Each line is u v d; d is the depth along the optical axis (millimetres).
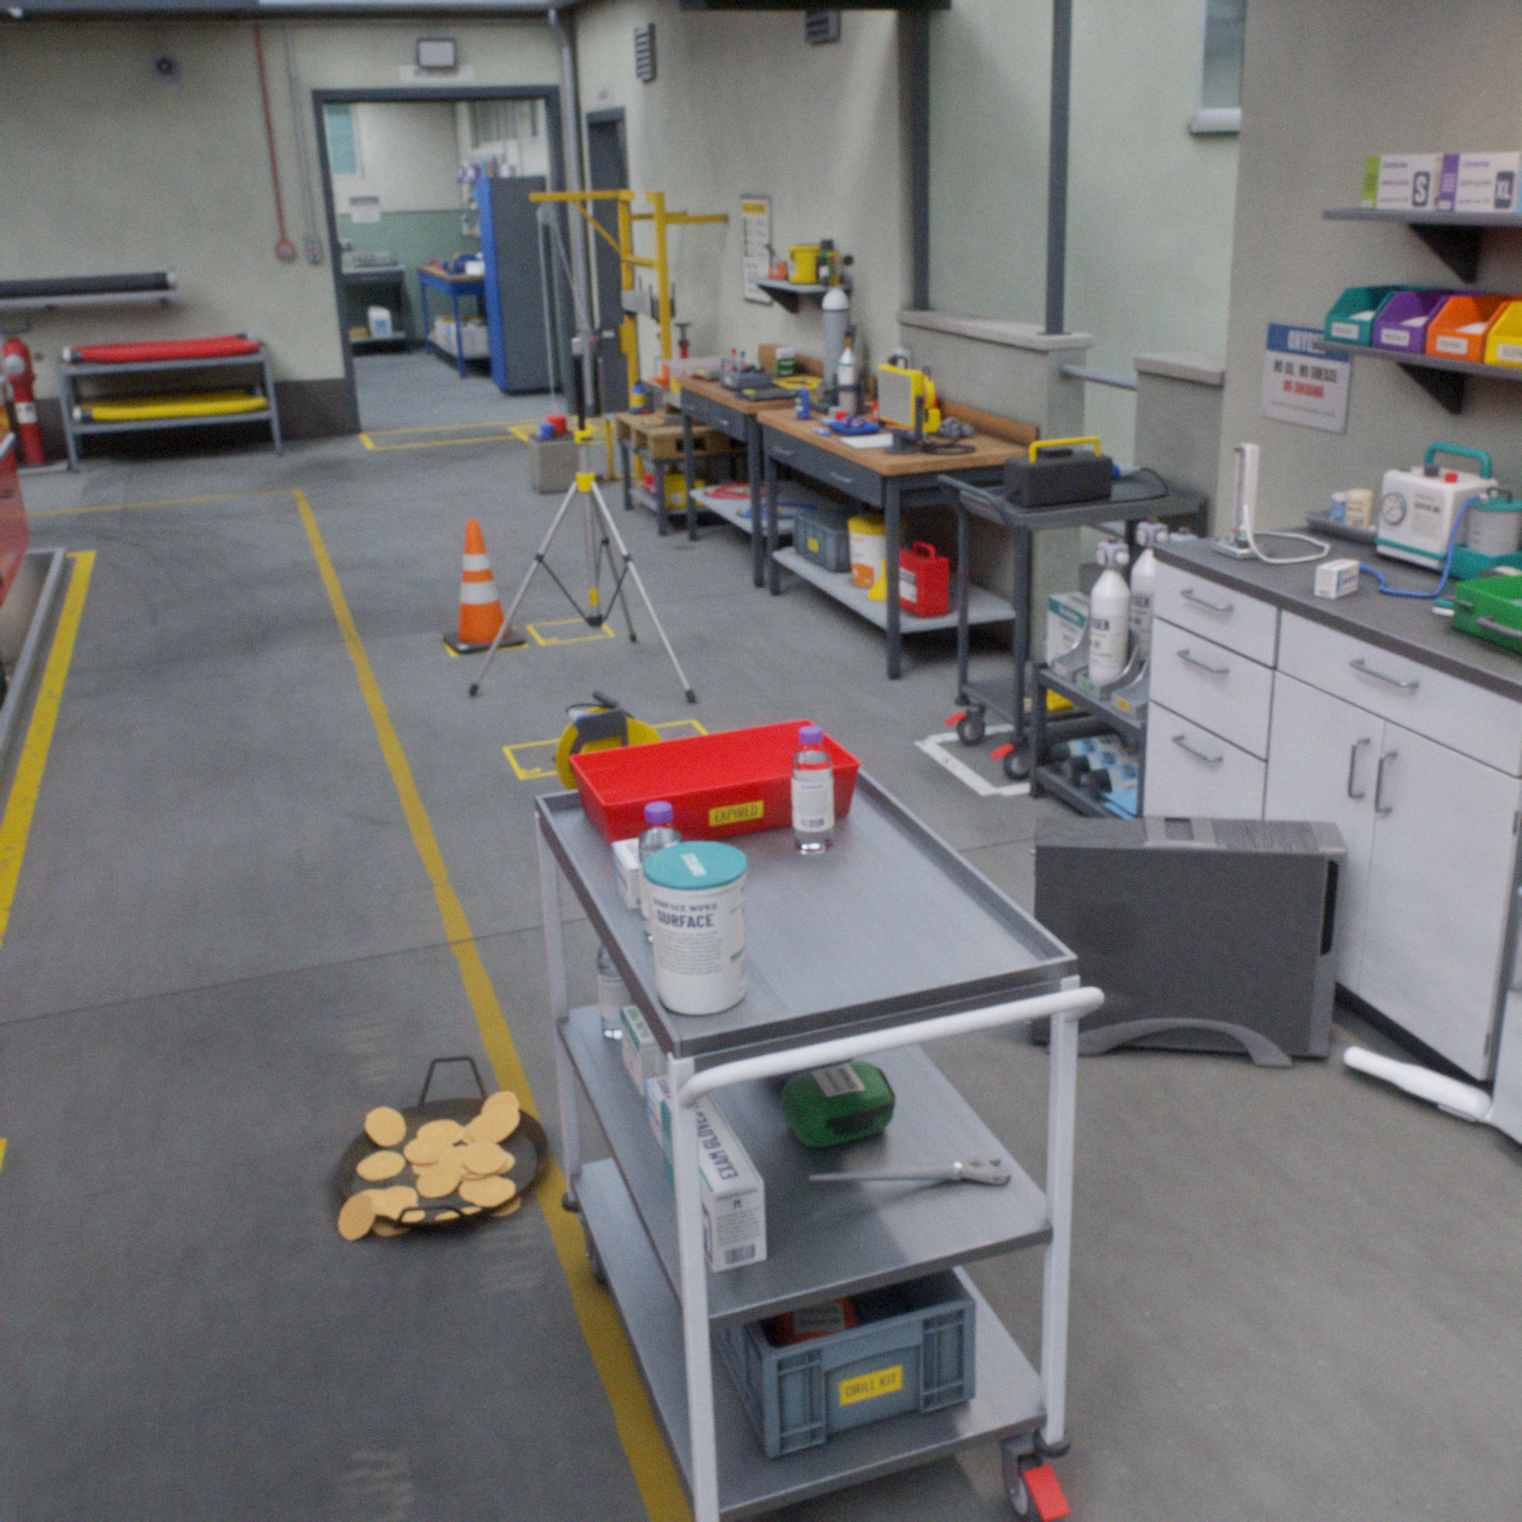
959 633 5087
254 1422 2466
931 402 6112
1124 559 4245
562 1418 2453
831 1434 2135
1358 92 3944
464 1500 2308
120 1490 2346
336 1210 2963
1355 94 3955
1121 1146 3073
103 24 10425
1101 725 5315
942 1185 2157
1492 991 3001
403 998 3715
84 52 10462
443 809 4804
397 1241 2872
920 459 5620
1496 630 2969
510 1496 2312
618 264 11719
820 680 5870
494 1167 3039
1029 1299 2673
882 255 6813
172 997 3755
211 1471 2375
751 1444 2128
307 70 10928
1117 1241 2807
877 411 5854
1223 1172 2985
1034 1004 1835
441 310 17275
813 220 7512
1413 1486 2276
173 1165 3115
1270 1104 3191
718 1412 2184
